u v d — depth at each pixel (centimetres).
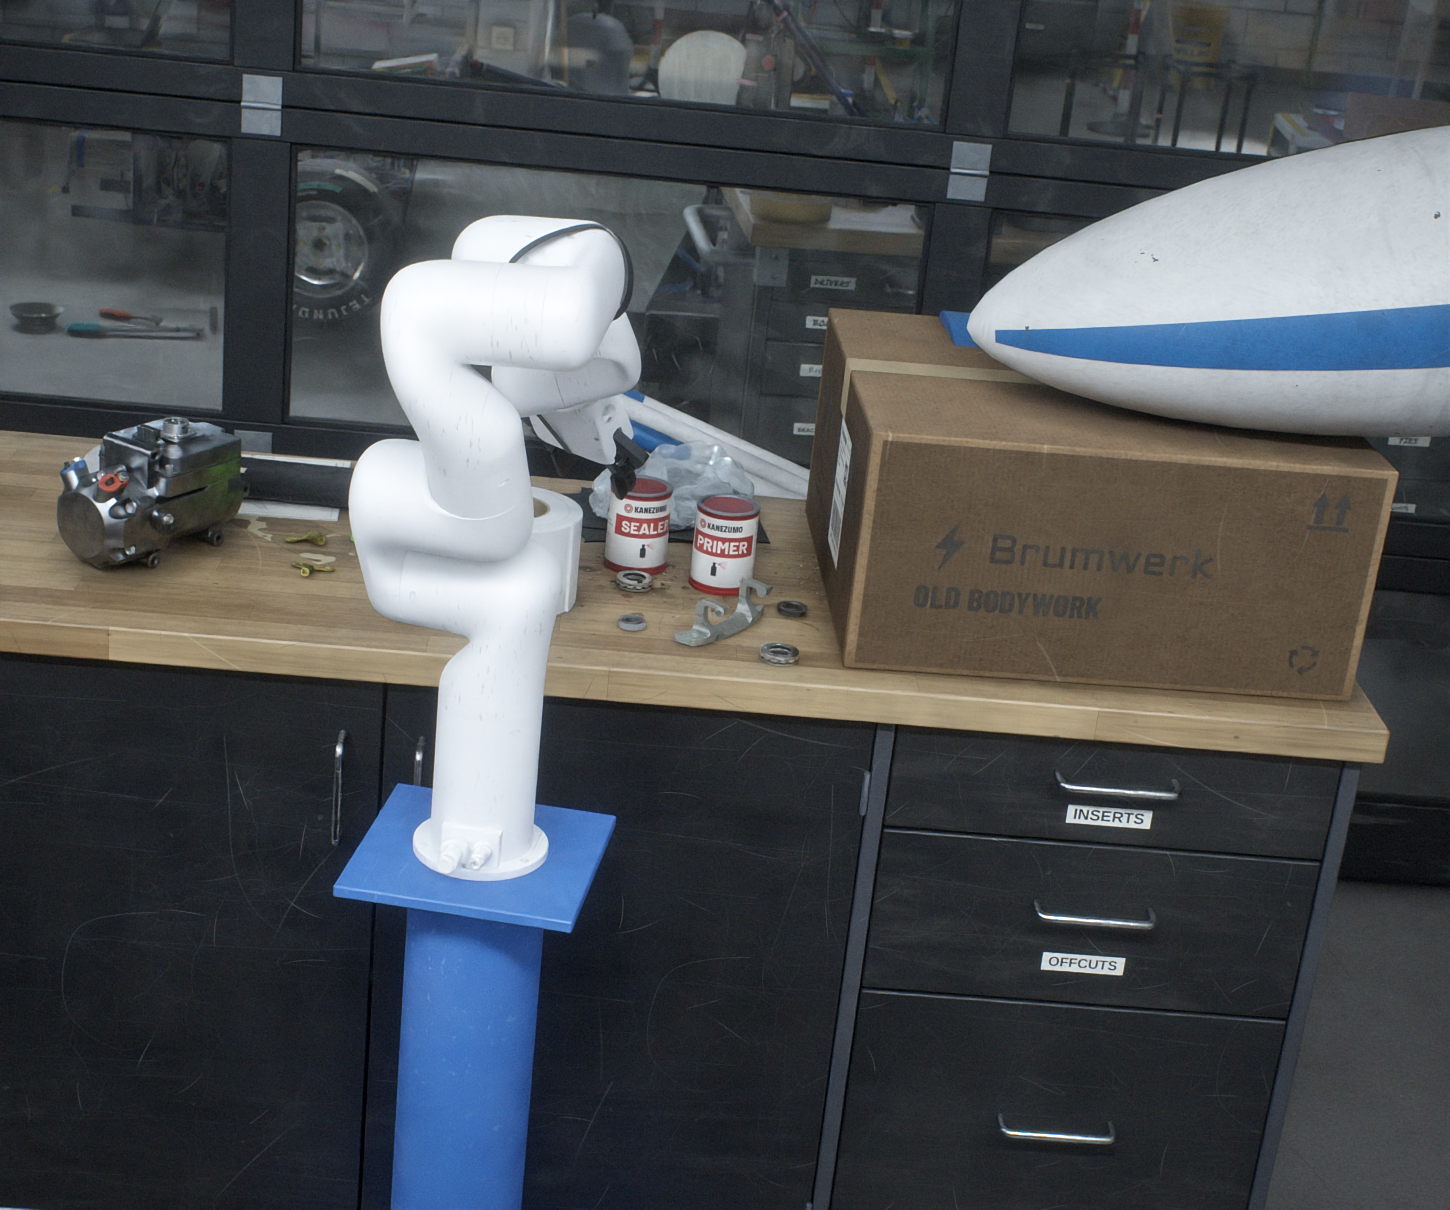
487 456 193.5
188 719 253.1
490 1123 227.1
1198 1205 278.7
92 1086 270.0
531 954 223.1
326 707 252.8
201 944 263.3
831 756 256.1
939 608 253.5
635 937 264.0
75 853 258.8
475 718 212.3
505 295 188.7
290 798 256.8
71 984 264.9
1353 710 258.4
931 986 267.0
